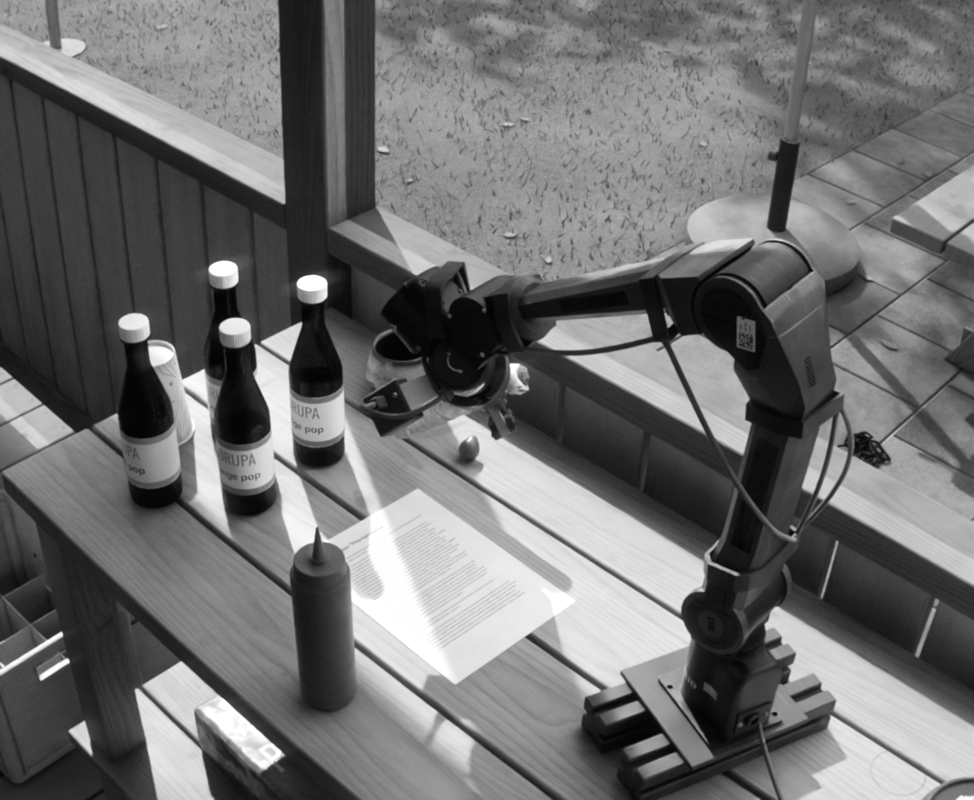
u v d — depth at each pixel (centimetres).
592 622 131.1
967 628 127.4
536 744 118.4
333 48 157.7
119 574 133.9
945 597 123.5
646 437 151.2
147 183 207.9
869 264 367.5
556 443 154.4
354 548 138.6
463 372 118.8
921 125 452.8
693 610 108.4
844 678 125.6
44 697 209.0
